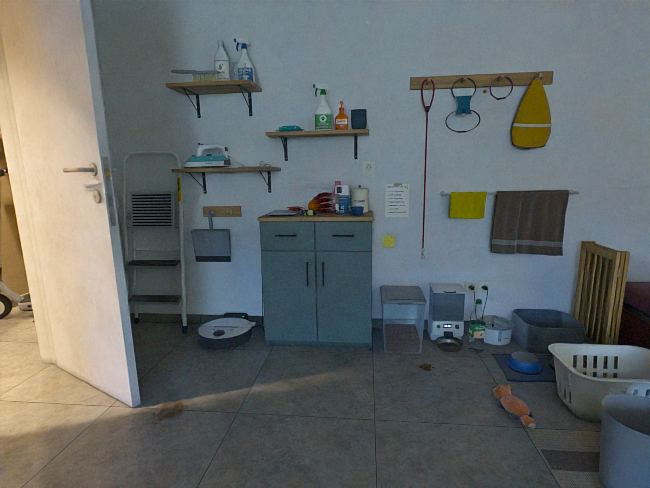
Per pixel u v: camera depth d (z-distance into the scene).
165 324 2.703
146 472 1.356
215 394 1.830
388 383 1.898
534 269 2.389
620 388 1.514
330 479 1.310
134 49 2.388
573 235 2.325
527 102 2.139
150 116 2.459
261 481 1.307
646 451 1.111
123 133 2.500
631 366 1.763
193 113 2.426
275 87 2.342
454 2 2.149
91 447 1.487
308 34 2.263
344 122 2.210
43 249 1.944
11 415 1.697
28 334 2.573
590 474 1.304
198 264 2.625
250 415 1.666
